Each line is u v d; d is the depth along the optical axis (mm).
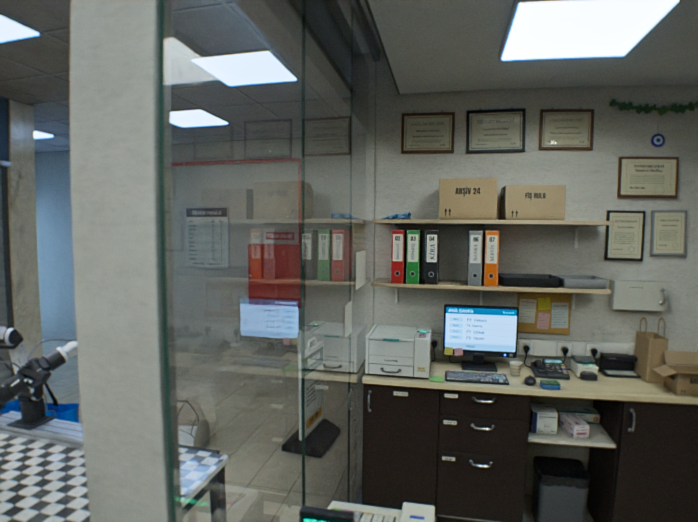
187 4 2234
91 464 808
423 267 2907
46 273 6668
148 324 757
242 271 5941
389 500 2567
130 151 742
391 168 2906
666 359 2338
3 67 3020
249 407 4319
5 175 3822
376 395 2539
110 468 799
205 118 4585
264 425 3922
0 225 3813
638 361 2527
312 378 3535
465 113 2781
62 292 6623
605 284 2421
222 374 5300
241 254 5927
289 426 3909
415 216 2895
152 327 756
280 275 5594
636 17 1653
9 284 3893
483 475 2438
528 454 2813
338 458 3358
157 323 754
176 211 6095
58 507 1268
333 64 1934
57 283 6633
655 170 2542
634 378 2479
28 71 3125
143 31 722
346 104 2208
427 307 2919
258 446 3531
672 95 2514
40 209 6611
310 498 2836
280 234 5783
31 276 4078
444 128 2807
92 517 818
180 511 821
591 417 2566
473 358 2738
